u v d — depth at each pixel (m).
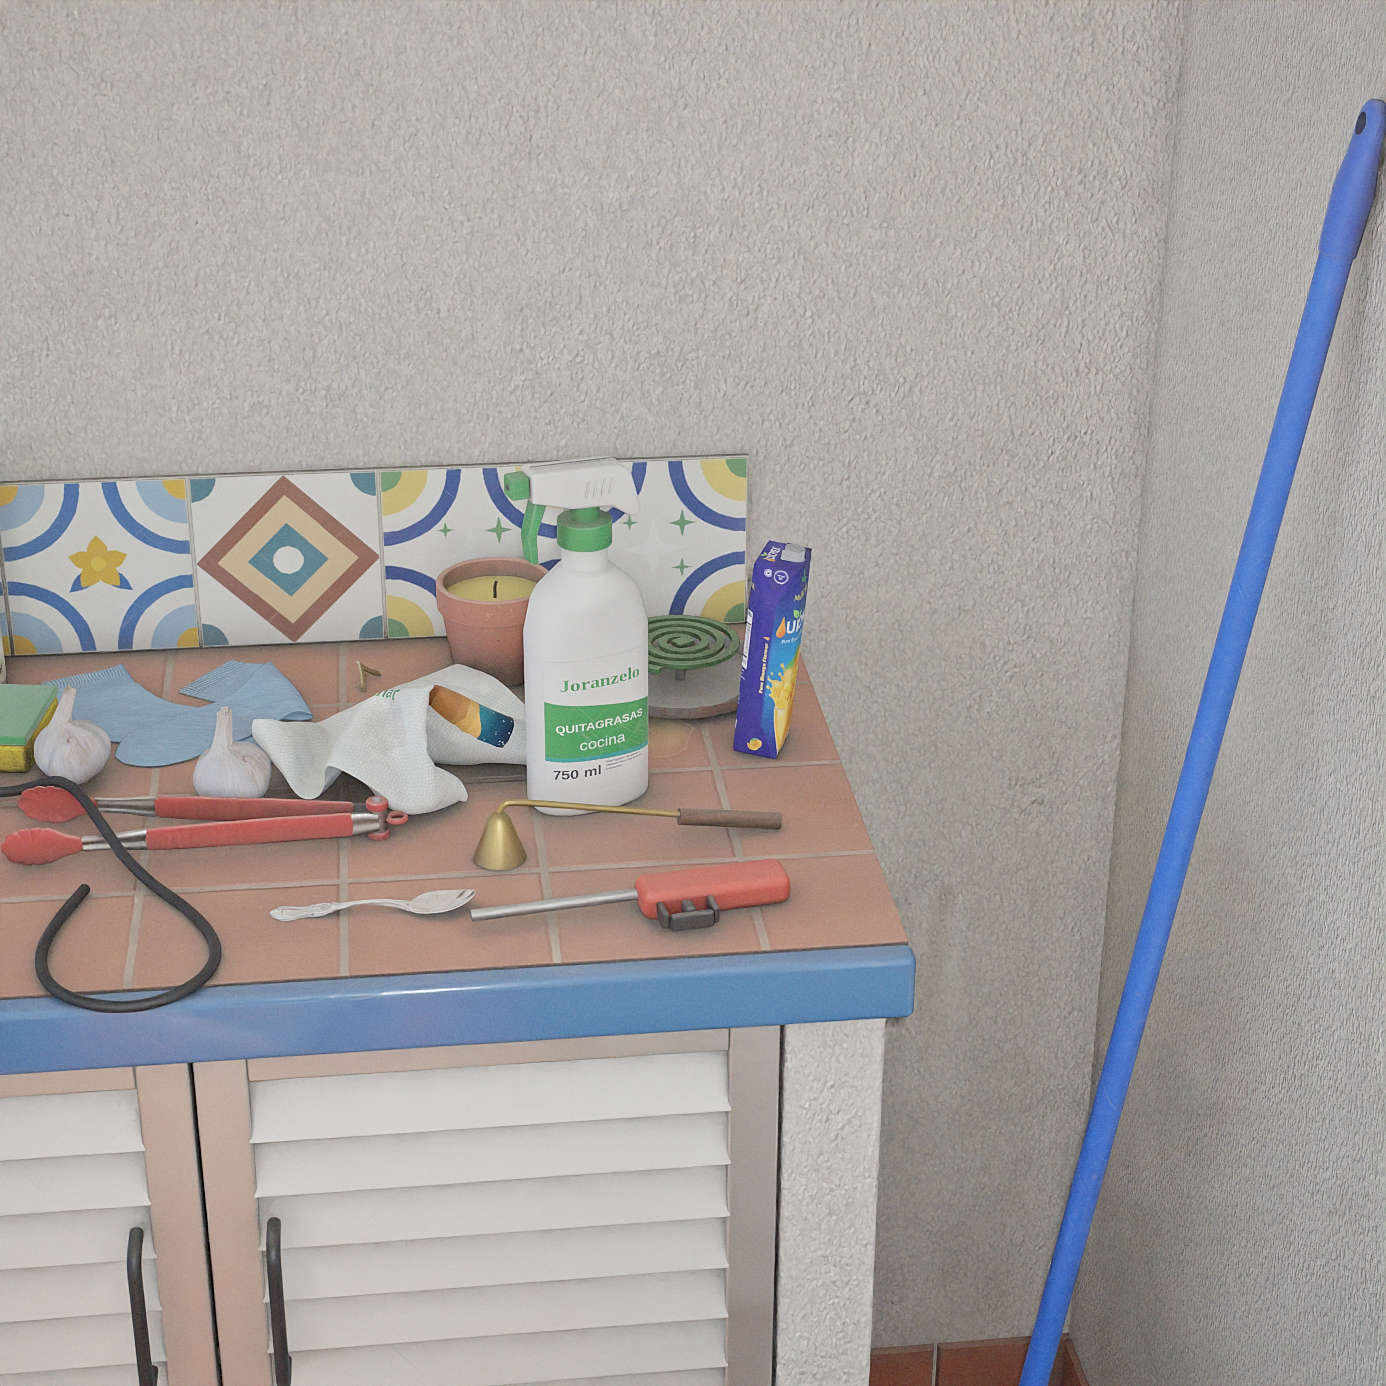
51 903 1.789
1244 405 1.941
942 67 2.031
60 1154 1.749
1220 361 1.991
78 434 2.072
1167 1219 2.246
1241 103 1.915
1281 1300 1.957
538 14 1.973
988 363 2.144
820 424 2.149
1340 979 1.799
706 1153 1.820
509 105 2.001
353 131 1.994
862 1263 1.875
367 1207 1.811
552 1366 1.887
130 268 2.019
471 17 1.968
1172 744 2.163
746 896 1.782
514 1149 1.804
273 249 2.027
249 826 1.846
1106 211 2.099
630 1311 1.874
